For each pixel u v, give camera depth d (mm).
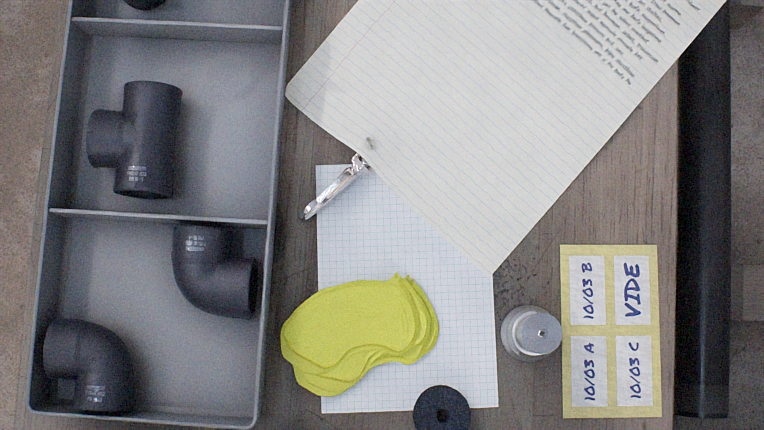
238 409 640
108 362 606
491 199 665
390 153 661
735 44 1229
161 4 682
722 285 1065
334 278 656
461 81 674
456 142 669
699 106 1098
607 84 676
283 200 665
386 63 675
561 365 650
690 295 1071
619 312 655
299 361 640
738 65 1224
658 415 645
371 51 676
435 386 634
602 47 679
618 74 678
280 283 656
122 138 626
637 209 667
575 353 650
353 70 675
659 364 650
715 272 1065
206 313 649
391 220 663
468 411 631
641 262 660
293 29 684
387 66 675
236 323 649
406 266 658
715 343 1053
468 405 632
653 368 649
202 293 613
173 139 643
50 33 1219
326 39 682
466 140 669
